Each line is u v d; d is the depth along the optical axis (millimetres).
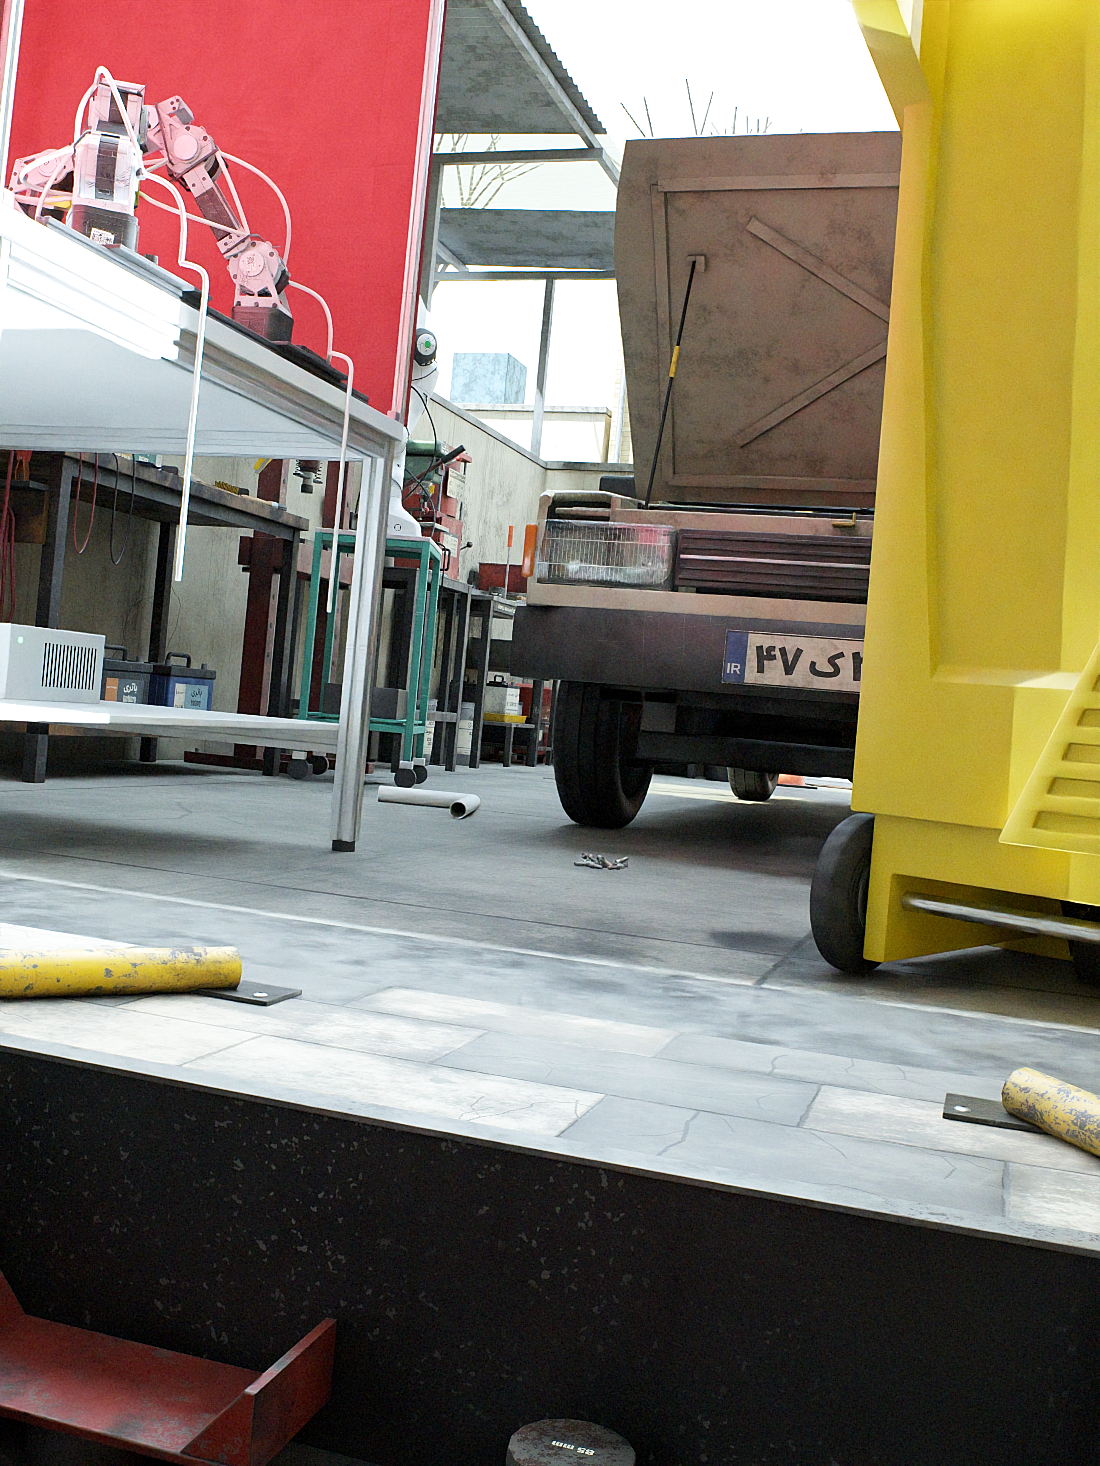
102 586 4621
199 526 5133
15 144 2972
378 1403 989
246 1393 874
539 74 5951
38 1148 1077
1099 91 1577
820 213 3468
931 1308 879
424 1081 1104
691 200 3530
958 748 1648
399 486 4790
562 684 3627
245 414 2554
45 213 2367
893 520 1716
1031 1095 1111
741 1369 914
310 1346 948
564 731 3602
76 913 1713
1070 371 1592
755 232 3533
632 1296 936
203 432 2751
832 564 2975
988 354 1661
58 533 3530
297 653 5764
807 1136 1046
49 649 2368
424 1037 1249
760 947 1947
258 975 1449
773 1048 1330
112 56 2905
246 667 4956
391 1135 990
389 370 2712
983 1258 870
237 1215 1025
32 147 2951
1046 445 1609
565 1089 1119
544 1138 979
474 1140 968
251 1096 1020
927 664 1679
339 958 1585
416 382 4774
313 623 4645
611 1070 1193
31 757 3533
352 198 2747
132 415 2659
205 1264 1032
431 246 6914
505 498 8084
